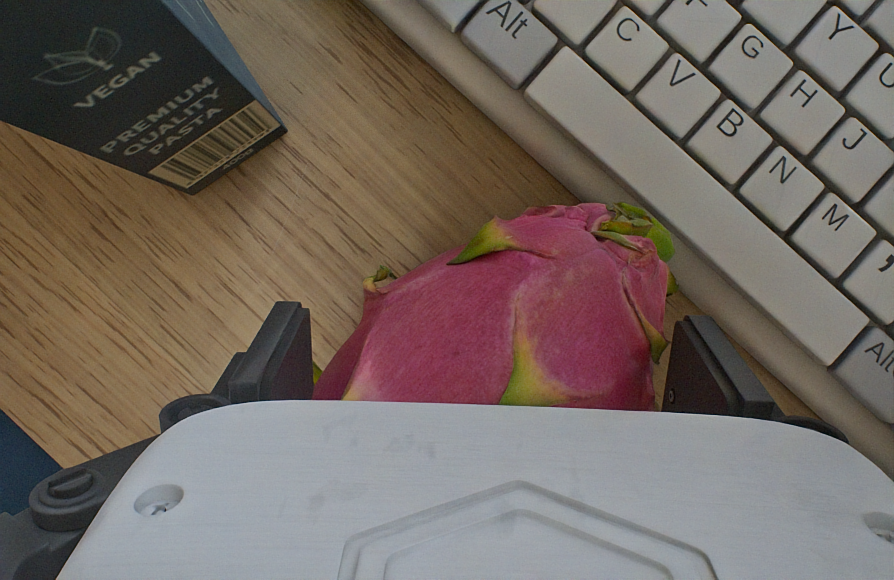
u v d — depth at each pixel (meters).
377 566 0.075
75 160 0.227
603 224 0.179
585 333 0.158
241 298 0.226
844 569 0.077
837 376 0.207
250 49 0.226
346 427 0.098
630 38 0.205
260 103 0.192
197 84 0.161
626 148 0.206
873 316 0.208
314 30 0.226
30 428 0.227
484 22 0.206
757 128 0.205
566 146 0.212
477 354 0.152
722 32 0.205
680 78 0.205
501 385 0.150
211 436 0.096
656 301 0.180
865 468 0.094
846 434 0.214
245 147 0.215
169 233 0.226
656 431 0.099
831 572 0.077
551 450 0.094
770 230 0.206
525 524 0.082
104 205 0.227
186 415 0.128
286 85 0.226
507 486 0.088
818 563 0.078
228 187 0.226
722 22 0.205
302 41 0.226
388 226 0.226
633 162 0.206
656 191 0.206
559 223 0.179
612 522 0.083
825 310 0.205
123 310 0.227
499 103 0.212
